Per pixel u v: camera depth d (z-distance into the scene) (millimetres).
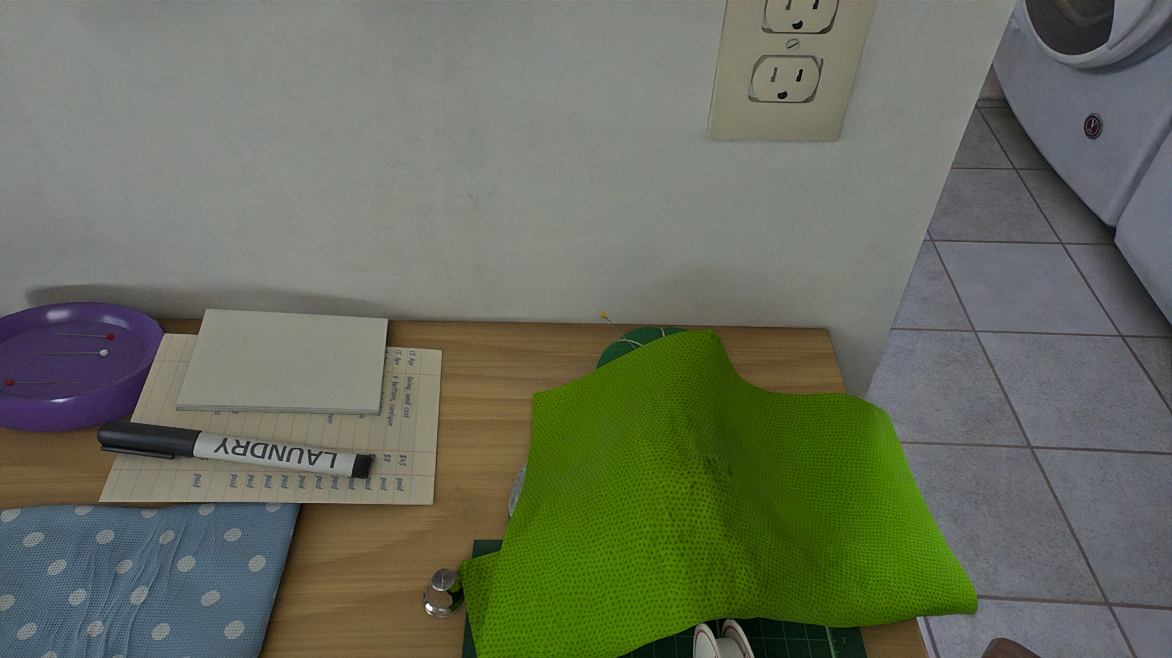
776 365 559
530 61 461
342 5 441
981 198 2018
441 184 511
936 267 1842
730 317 584
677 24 449
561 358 556
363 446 494
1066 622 1308
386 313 577
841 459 507
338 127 485
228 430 486
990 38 459
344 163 501
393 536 464
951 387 1608
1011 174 2089
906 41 458
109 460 493
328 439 493
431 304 572
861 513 481
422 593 443
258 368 513
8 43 453
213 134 487
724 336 576
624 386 490
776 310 581
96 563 445
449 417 519
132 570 442
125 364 517
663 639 427
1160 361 1681
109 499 447
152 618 423
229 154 496
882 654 432
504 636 400
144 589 432
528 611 404
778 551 420
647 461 423
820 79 465
